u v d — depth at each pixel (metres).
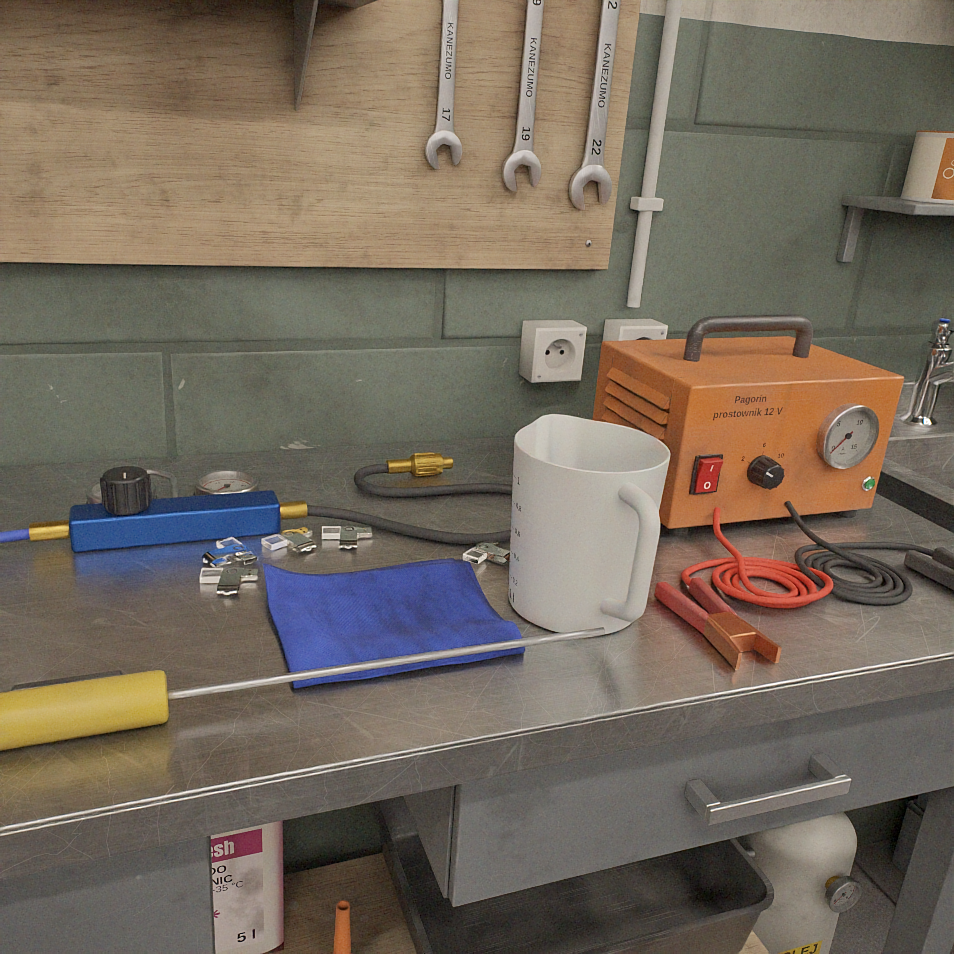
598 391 0.941
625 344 0.917
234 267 0.927
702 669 0.637
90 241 0.855
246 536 0.785
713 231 1.106
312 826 1.232
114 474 0.739
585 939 1.106
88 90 0.811
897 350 1.280
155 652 0.614
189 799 0.495
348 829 1.257
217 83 0.843
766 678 0.632
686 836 0.703
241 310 0.945
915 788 0.784
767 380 0.816
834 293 1.205
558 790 0.636
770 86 1.060
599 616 0.661
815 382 0.827
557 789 0.635
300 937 1.087
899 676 0.670
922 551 0.837
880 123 1.130
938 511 1.009
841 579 0.771
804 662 0.655
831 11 1.052
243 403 0.983
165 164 0.853
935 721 0.758
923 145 1.092
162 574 0.715
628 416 0.878
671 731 0.608
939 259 1.244
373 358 1.015
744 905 1.122
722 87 1.039
